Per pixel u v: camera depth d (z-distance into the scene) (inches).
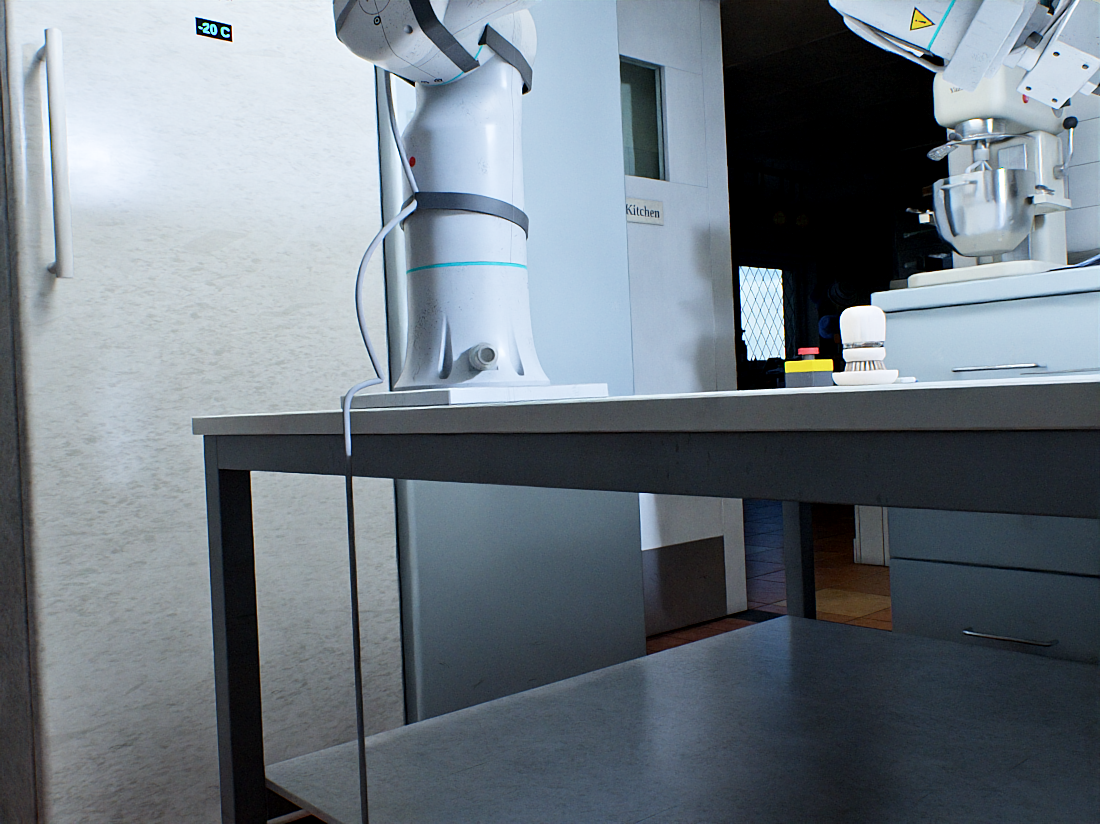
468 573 73.77
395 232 70.72
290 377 65.54
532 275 78.67
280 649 64.58
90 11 57.78
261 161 64.58
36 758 56.06
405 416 36.60
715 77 125.55
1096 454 19.12
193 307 61.35
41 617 55.27
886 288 386.28
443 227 38.34
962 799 45.35
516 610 76.71
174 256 60.66
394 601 70.39
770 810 45.12
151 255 59.74
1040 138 85.82
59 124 54.24
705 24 124.56
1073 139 92.73
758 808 45.39
